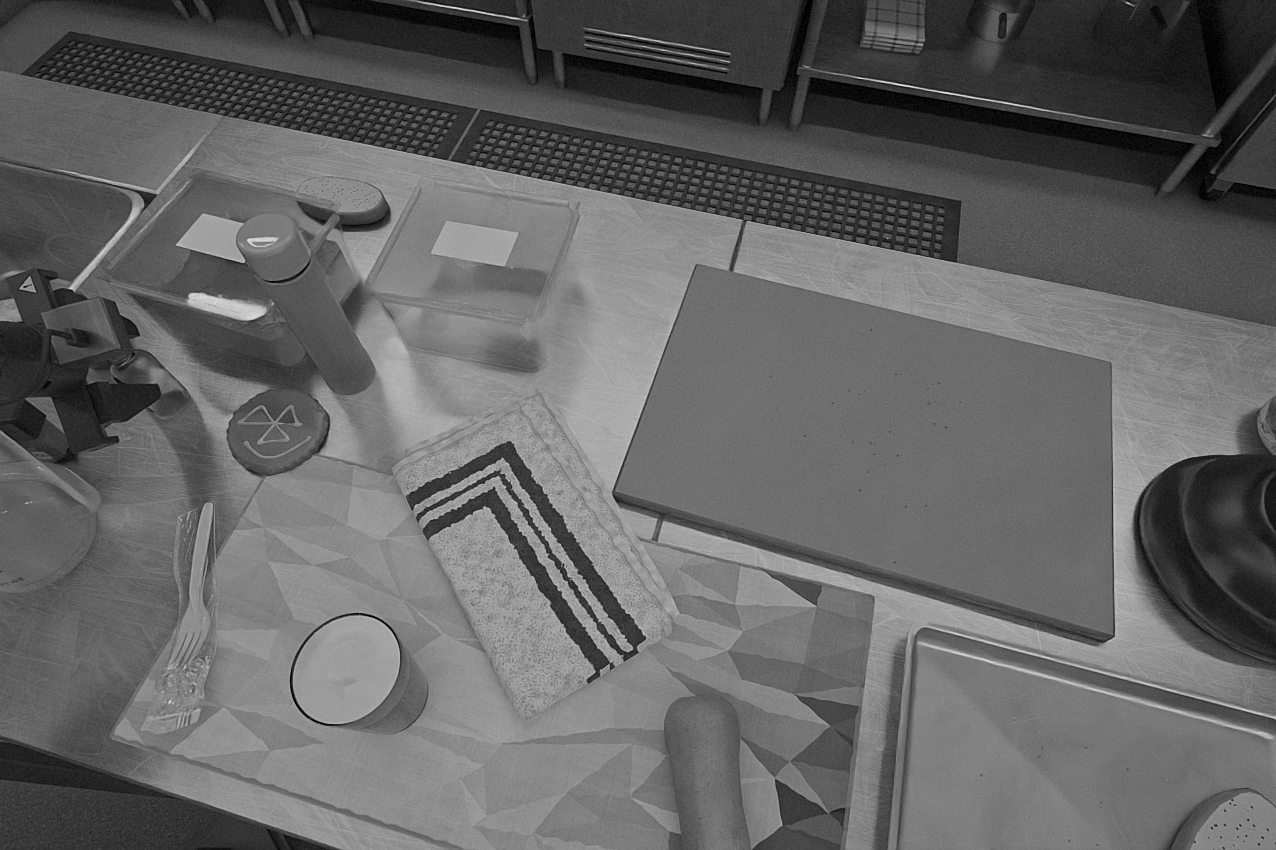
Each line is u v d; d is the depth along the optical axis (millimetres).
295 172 919
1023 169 2240
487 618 623
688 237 869
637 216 885
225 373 767
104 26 2568
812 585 657
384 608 643
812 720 600
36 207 979
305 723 595
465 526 665
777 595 652
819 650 628
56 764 808
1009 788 574
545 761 583
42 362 497
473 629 635
